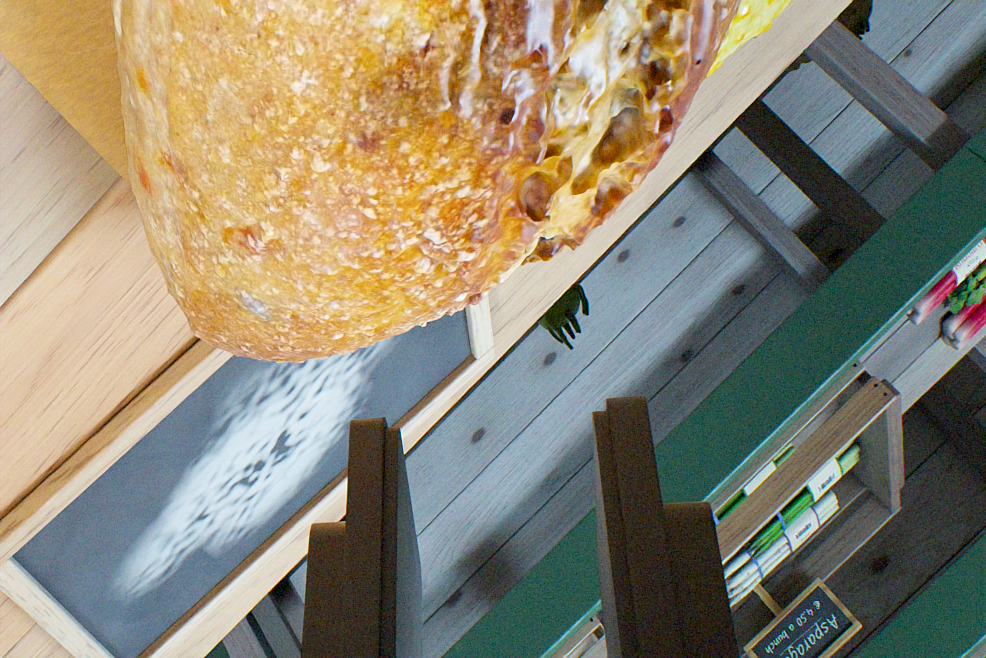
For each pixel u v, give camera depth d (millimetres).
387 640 154
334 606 168
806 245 2224
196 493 476
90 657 504
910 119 1548
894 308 1468
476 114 236
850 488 1703
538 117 238
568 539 1571
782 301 2210
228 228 277
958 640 1622
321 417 496
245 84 243
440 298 285
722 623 149
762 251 2251
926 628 1649
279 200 260
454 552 2345
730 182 2260
